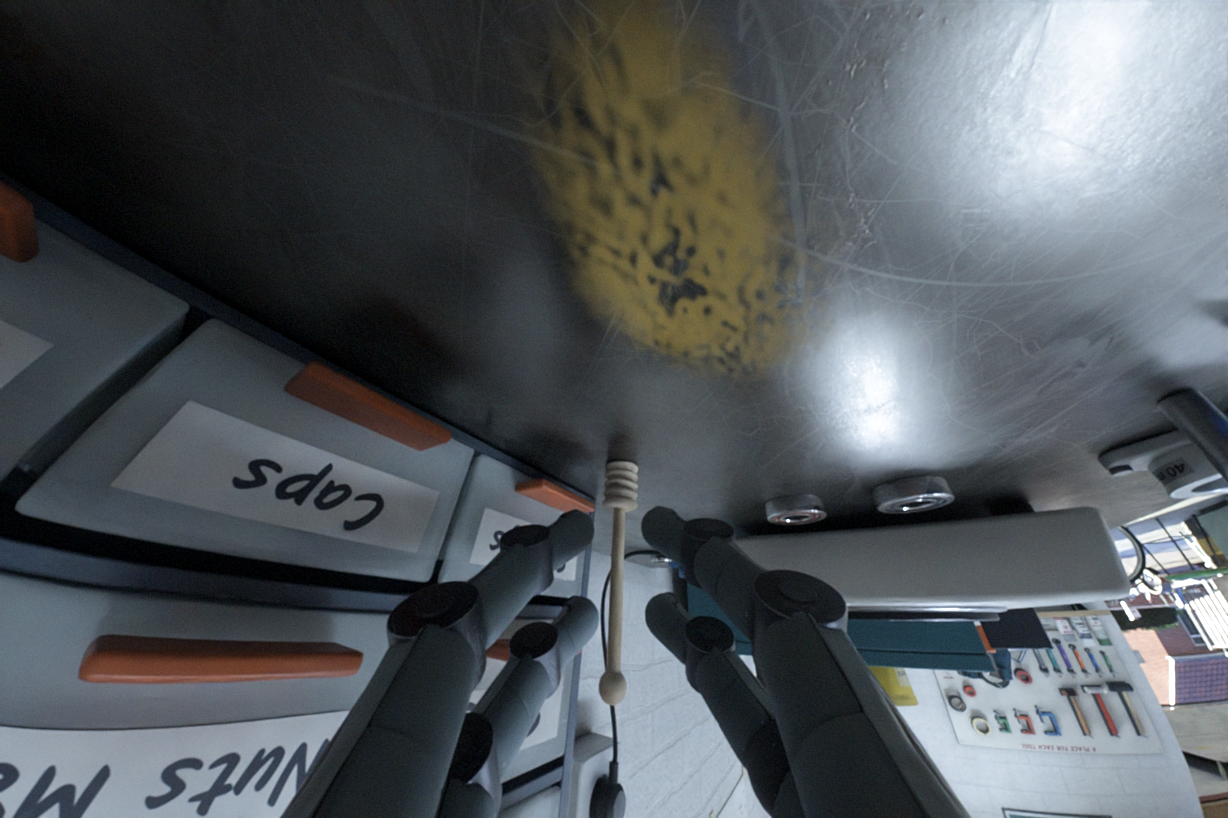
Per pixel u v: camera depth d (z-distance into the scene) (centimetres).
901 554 21.7
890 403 11.8
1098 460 15.0
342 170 6.2
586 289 8.4
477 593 6.6
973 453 14.9
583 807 28.3
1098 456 14.6
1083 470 16.0
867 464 16.6
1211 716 306.0
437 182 6.3
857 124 5.2
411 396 13.3
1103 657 183.8
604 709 40.4
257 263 8.1
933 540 21.1
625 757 41.3
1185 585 536.4
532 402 13.2
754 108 5.1
